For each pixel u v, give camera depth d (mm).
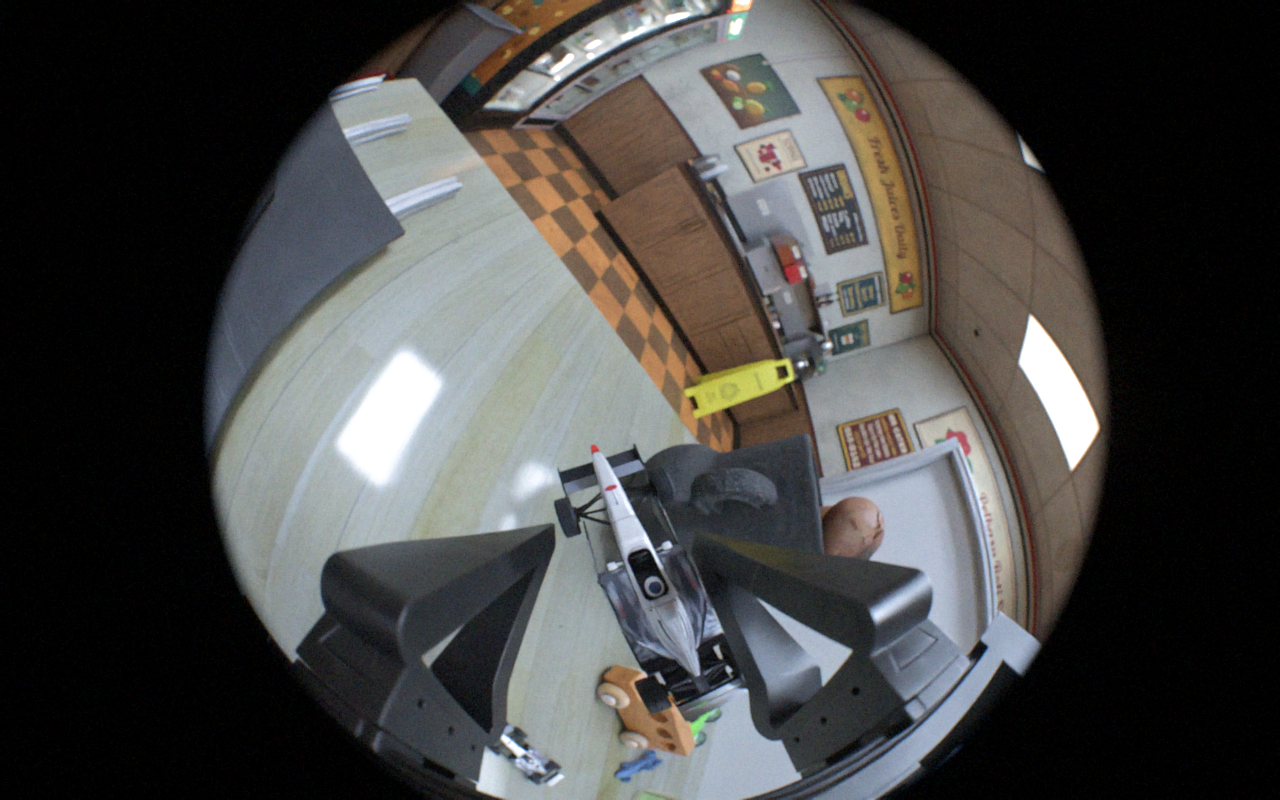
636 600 81
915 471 508
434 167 180
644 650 74
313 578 58
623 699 194
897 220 1890
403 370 164
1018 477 1123
